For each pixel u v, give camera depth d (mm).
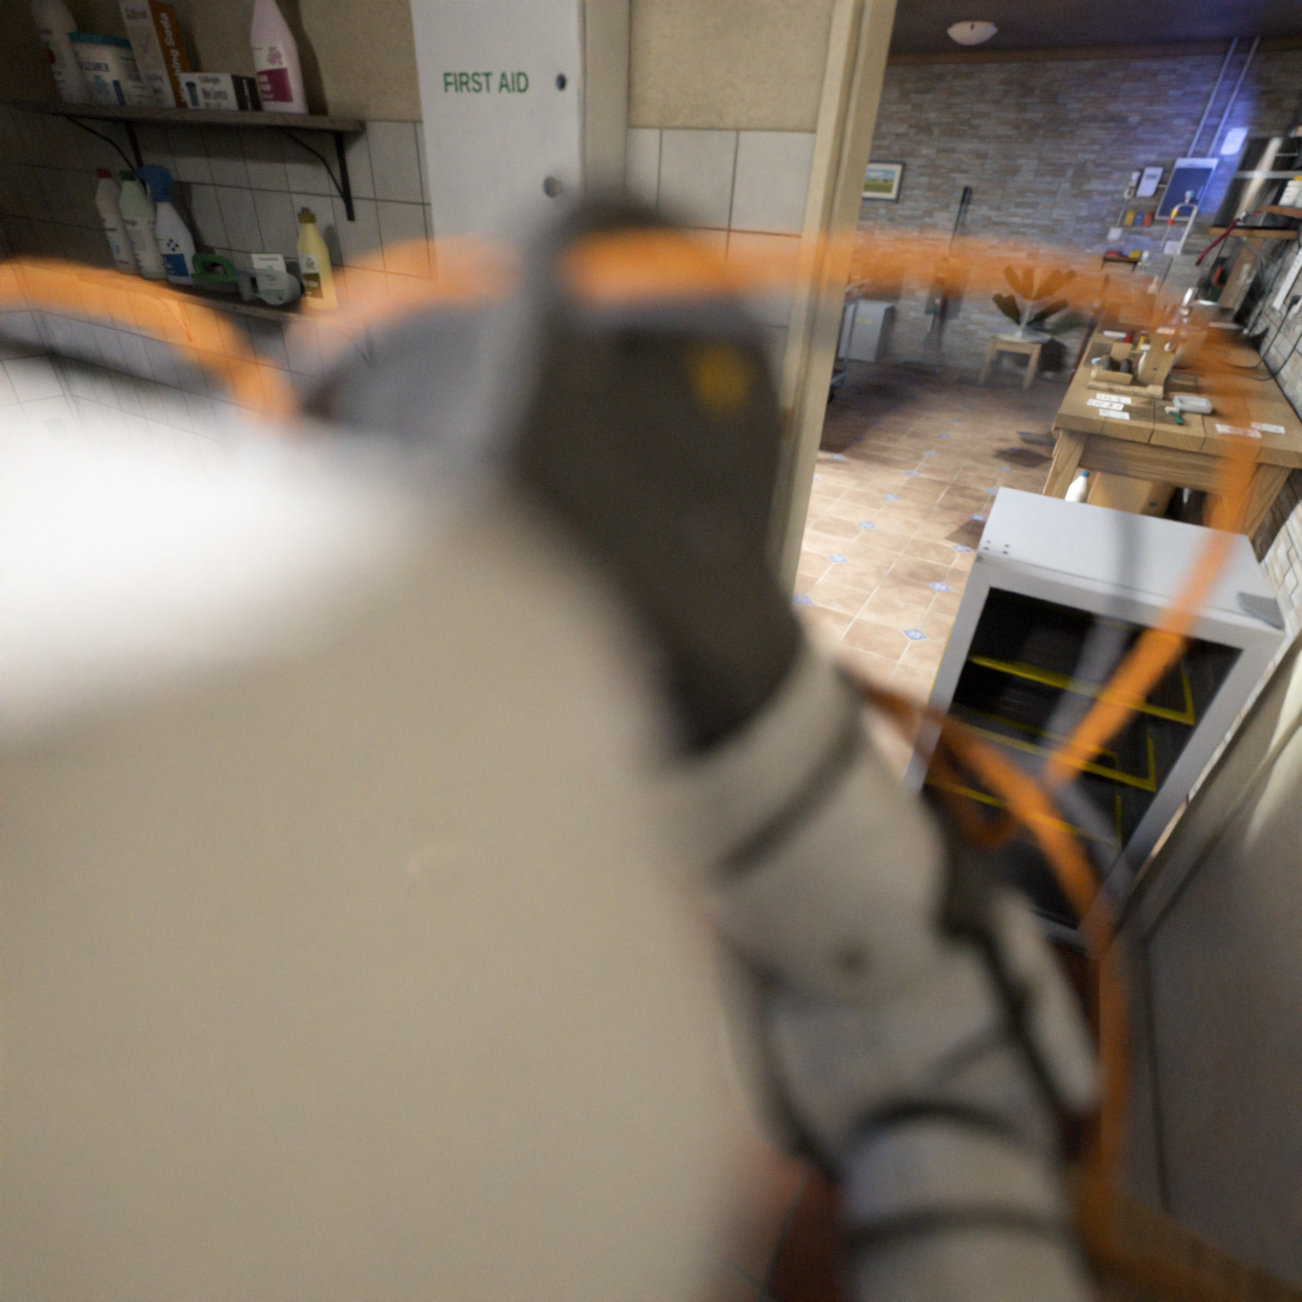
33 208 2396
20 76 2132
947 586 3100
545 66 1205
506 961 56
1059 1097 261
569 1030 57
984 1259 222
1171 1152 1089
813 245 1252
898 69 6000
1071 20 4613
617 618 144
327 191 1745
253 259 1788
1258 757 1183
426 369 162
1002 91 5738
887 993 277
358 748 55
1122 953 1491
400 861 53
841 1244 1175
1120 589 242
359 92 1582
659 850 78
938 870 277
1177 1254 480
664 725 205
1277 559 2067
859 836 242
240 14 1648
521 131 1276
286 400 147
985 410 5524
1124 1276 234
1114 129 5520
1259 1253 831
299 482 80
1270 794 1118
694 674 162
